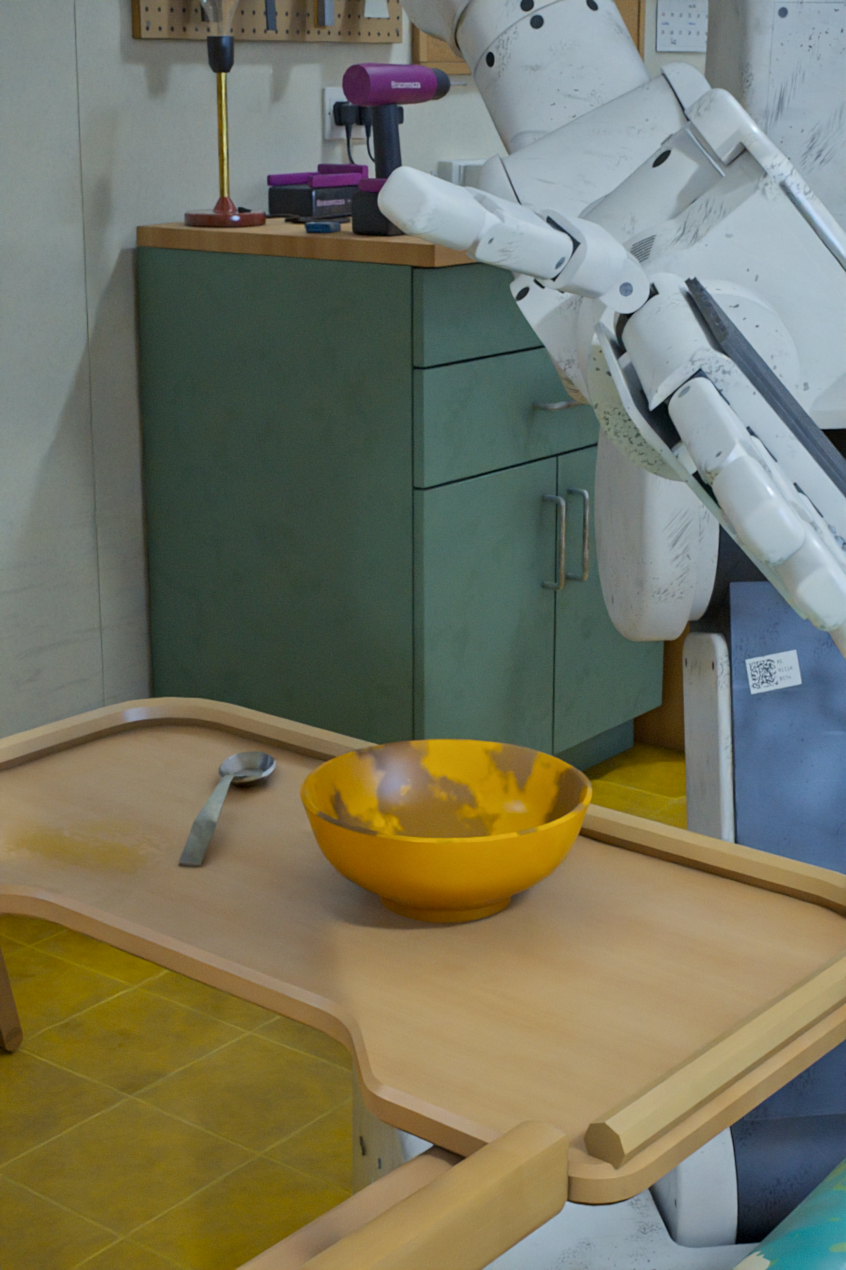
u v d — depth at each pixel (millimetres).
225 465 2946
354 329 2740
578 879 836
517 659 2972
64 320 2898
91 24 2851
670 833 855
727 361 498
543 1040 696
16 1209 2008
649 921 795
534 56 1032
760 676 1270
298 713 2956
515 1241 595
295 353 2816
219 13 2969
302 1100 2224
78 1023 2404
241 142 3134
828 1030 710
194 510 3005
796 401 561
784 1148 1268
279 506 2895
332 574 2857
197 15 2986
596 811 880
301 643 2923
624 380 525
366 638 2841
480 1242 579
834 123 1180
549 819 833
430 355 2687
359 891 824
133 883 832
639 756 3350
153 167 2992
